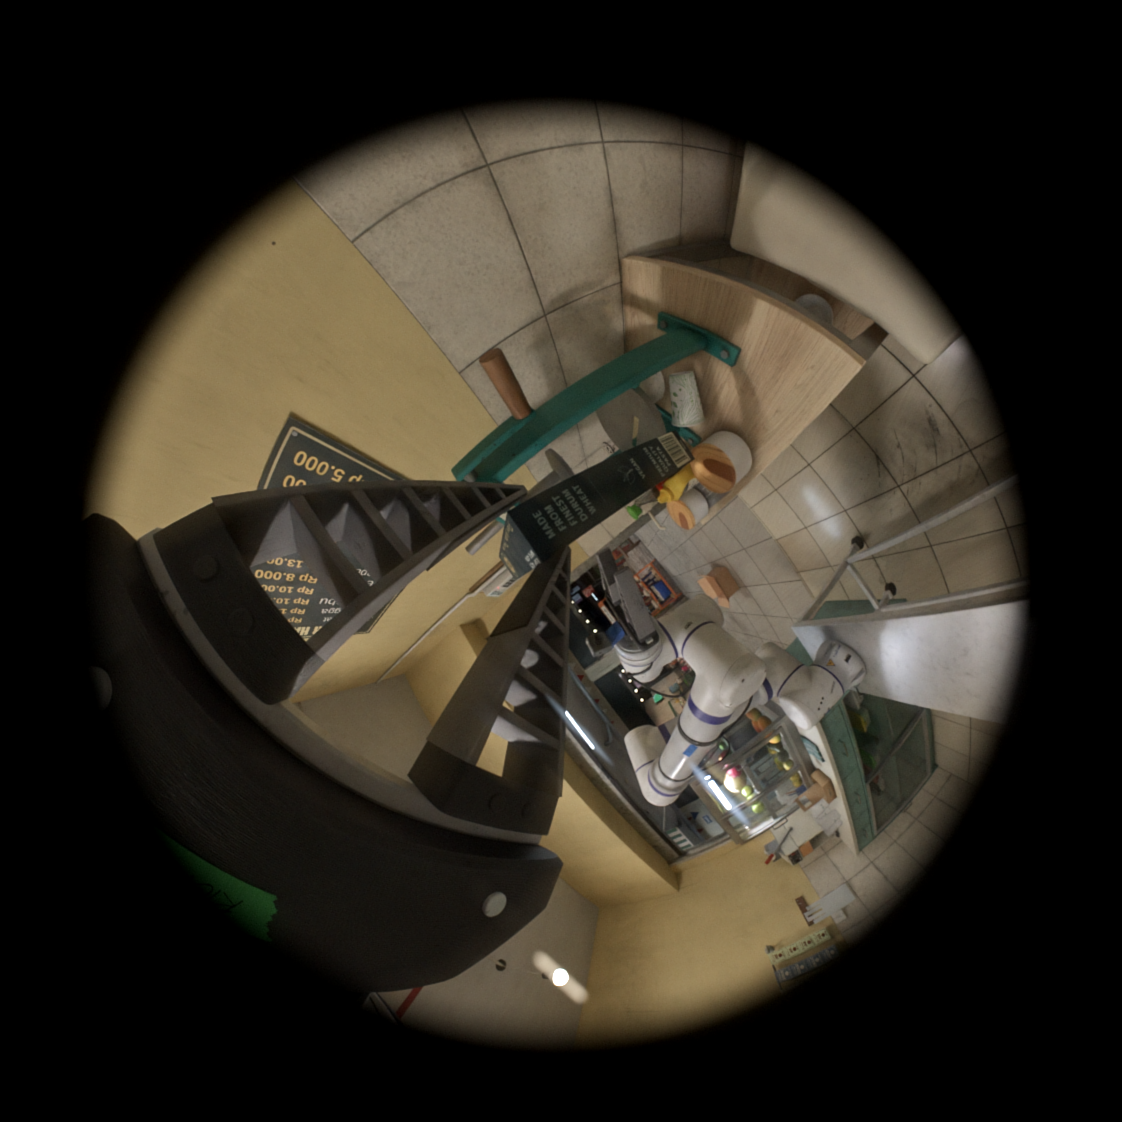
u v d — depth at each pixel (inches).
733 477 13.02
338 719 32.74
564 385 16.30
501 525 16.16
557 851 38.33
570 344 12.69
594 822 37.74
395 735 42.52
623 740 139.10
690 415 13.58
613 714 156.82
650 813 100.45
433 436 13.86
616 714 156.20
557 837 39.28
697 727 12.60
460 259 4.58
